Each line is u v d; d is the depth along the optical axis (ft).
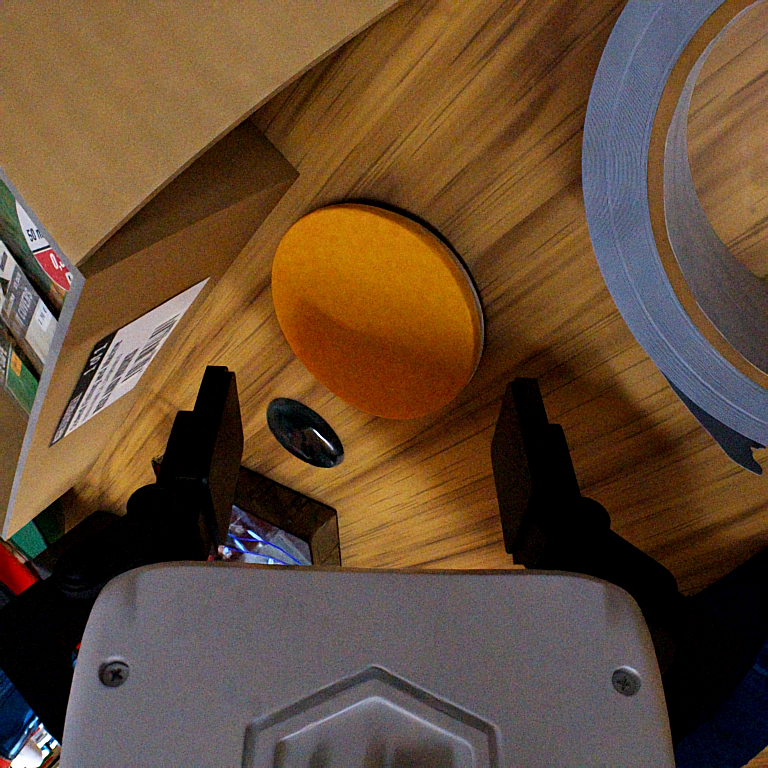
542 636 0.314
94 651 0.292
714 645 0.379
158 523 0.408
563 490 0.443
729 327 0.368
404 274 0.594
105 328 0.594
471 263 0.596
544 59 0.455
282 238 0.651
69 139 0.433
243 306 0.802
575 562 0.404
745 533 0.582
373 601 0.326
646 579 0.407
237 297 0.799
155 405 1.066
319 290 0.662
